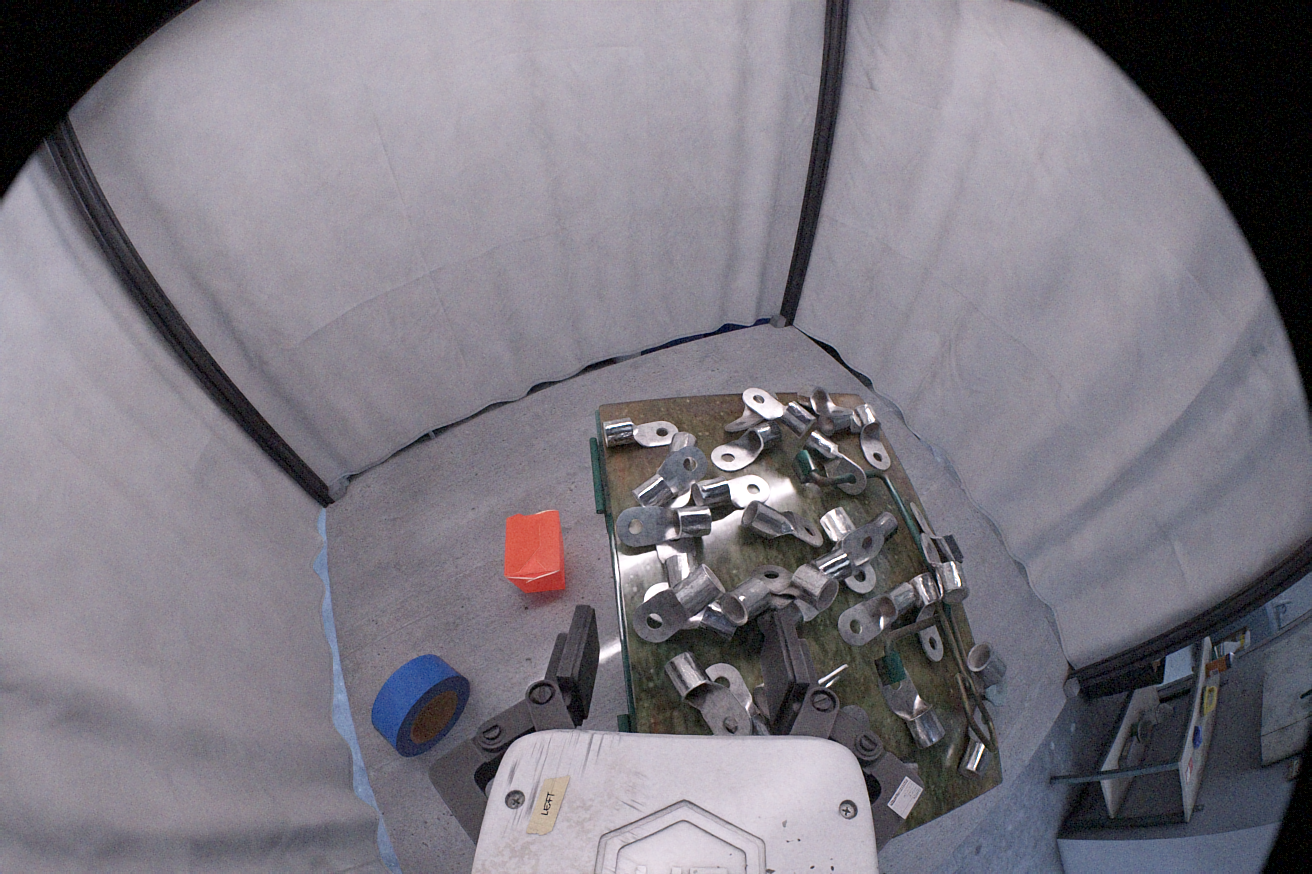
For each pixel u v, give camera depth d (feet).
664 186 1.587
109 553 0.595
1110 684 2.796
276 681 1.363
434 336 1.889
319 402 1.809
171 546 0.910
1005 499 1.722
